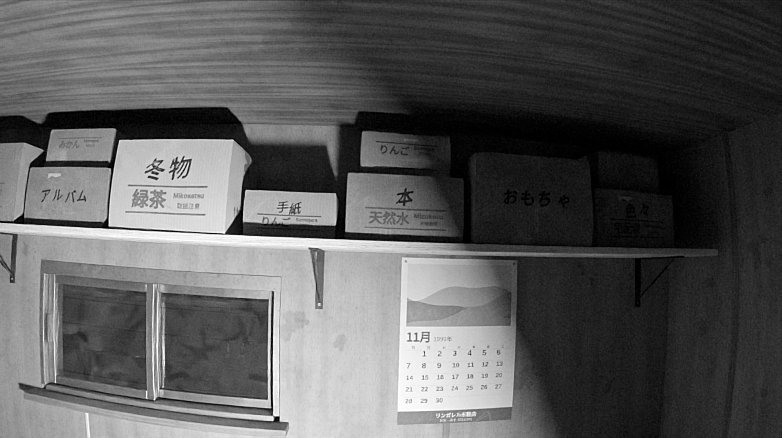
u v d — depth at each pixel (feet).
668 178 4.458
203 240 2.980
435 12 2.132
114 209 2.950
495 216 3.264
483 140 4.303
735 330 3.267
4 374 3.434
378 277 4.034
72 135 3.102
